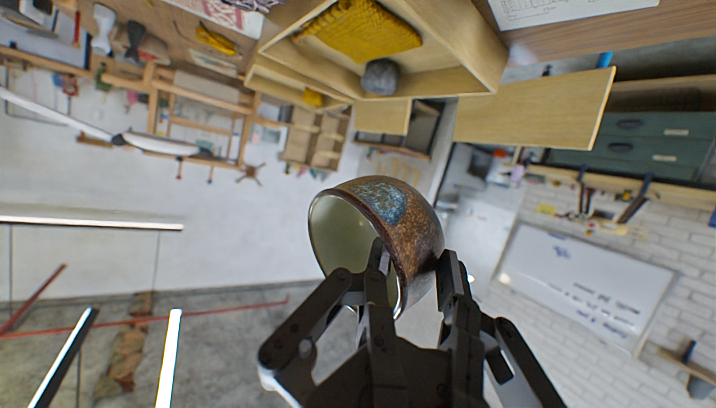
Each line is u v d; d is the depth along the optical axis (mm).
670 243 1439
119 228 2455
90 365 2139
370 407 83
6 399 1751
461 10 288
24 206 2396
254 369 2519
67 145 2440
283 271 4185
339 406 84
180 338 2646
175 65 1188
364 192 170
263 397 2267
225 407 2101
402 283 149
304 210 4069
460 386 90
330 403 84
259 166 3419
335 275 128
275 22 408
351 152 4234
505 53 373
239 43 656
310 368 97
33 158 2341
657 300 1443
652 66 1350
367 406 84
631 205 1253
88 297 2847
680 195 1107
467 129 777
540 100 587
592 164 1357
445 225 6362
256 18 486
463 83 437
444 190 5912
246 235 3672
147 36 773
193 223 3248
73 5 357
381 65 500
